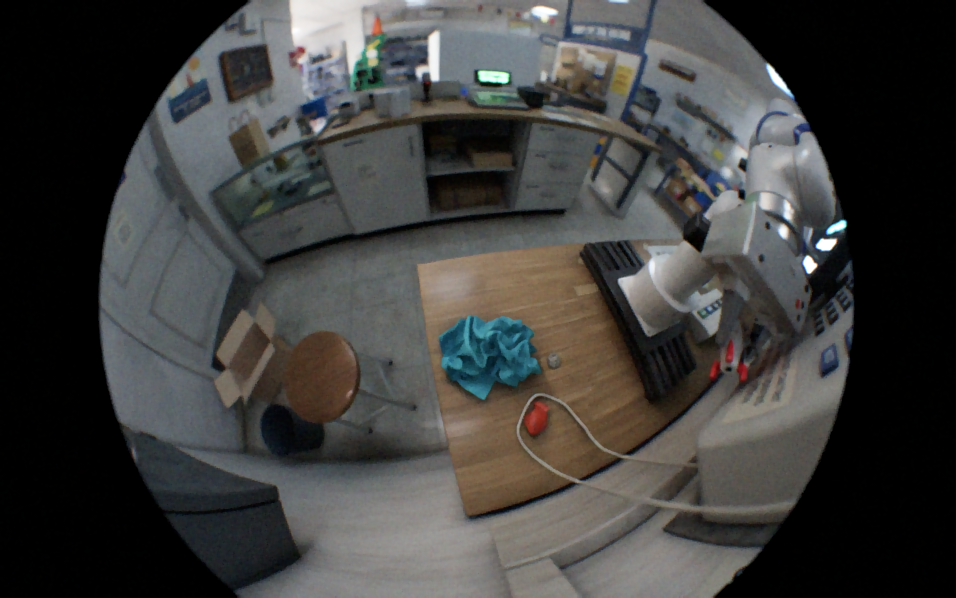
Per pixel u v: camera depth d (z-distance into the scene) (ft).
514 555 0.350
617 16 4.071
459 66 6.579
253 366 3.320
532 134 3.791
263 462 1.997
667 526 0.245
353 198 4.133
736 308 0.310
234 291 3.677
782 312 0.196
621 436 0.954
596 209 6.826
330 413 1.701
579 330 1.268
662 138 10.791
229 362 2.649
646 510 0.358
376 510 0.944
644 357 1.074
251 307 4.229
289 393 1.715
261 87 2.565
